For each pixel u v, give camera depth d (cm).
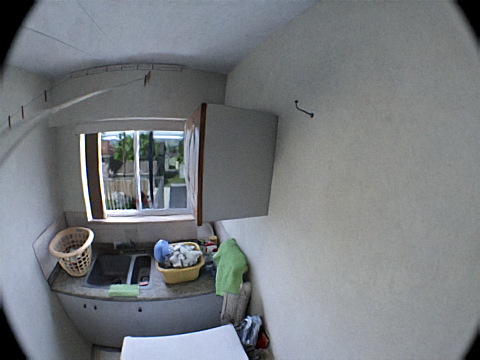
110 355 81.6
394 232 25.0
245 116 58.3
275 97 65.4
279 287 64.5
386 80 24.0
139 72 96.1
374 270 28.6
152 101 107.5
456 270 9.1
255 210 70.1
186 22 54.9
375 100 27.8
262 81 74.5
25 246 31.2
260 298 79.8
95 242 117.7
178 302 108.2
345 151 37.5
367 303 28.5
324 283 42.8
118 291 84.7
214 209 61.9
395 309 21.0
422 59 13.8
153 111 110.0
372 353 22.3
